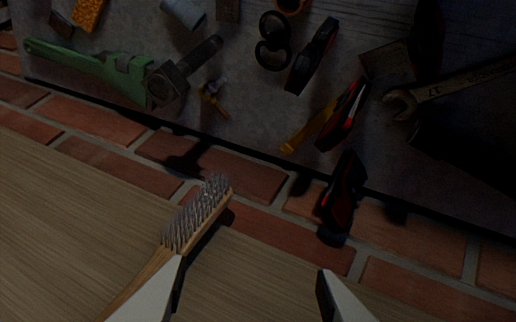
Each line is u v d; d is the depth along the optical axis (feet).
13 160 2.156
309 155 1.787
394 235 1.497
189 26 1.793
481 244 1.365
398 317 1.146
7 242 1.712
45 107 2.716
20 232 1.747
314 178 1.849
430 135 1.295
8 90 2.975
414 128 1.393
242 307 1.305
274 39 1.600
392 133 1.481
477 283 1.245
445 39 1.214
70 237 1.684
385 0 1.299
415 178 1.484
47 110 2.683
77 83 2.660
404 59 1.304
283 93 1.743
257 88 1.821
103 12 2.232
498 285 1.211
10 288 1.524
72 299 1.447
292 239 1.589
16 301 1.474
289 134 1.812
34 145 2.233
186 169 2.037
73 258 1.595
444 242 1.412
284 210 1.729
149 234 1.630
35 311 1.429
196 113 2.129
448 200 1.420
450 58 1.227
